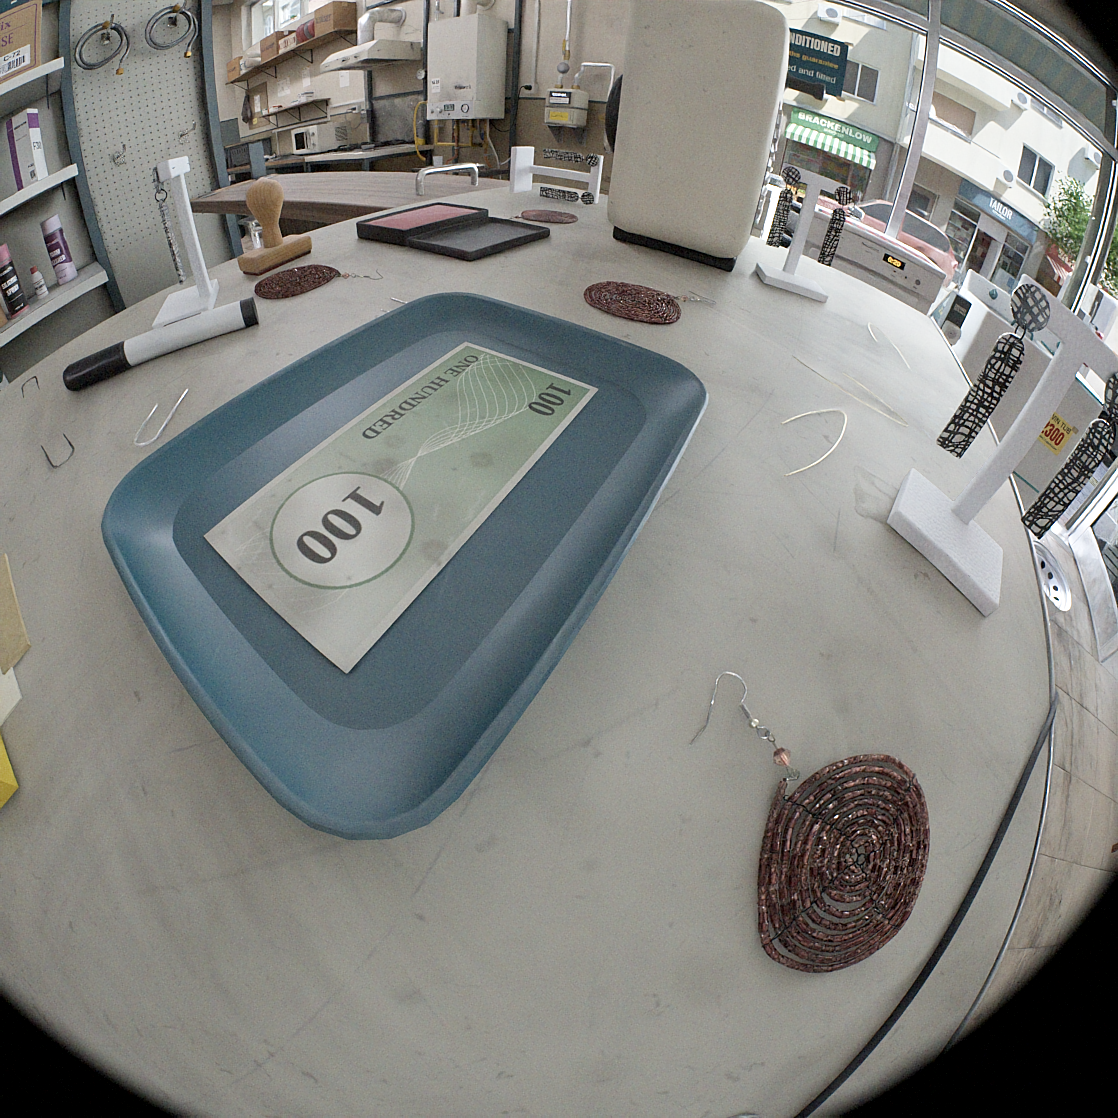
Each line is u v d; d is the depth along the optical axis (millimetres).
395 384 174
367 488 133
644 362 180
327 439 148
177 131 852
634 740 86
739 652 101
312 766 72
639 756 83
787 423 175
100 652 86
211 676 80
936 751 69
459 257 300
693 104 234
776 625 106
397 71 2346
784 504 140
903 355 259
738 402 184
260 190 255
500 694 84
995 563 106
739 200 268
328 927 51
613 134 312
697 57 205
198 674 77
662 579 118
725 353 217
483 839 70
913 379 230
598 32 1550
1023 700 69
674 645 103
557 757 84
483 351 193
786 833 64
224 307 210
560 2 1500
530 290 261
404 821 61
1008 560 116
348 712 85
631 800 76
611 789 78
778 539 128
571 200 502
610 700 93
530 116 2136
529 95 2038
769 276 318
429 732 82
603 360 186
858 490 146
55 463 139
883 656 95
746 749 82
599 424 160
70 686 76
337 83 2677
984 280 996
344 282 270
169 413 166
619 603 113
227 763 74
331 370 174
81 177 664
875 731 79
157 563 103
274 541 116
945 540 116
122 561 93
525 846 69
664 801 75
